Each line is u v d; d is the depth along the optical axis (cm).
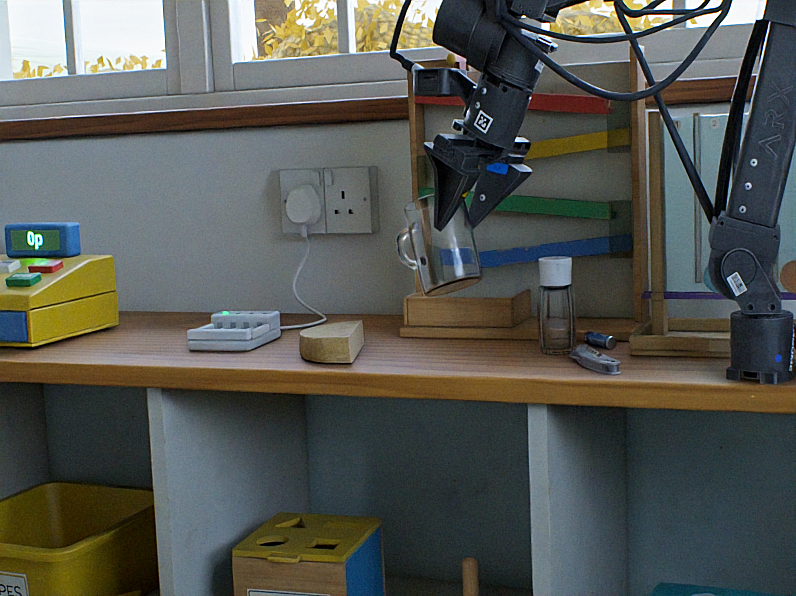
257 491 172.2
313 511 187.3
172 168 192.7
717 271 121.9
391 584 179.6
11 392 197.0
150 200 194.9
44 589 163.4
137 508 186.8
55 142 200.8
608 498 157.8
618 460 162.9
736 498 162.4
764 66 118.9
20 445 199.1
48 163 201.6
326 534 157.2
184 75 214.0
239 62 211.8
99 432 200.9
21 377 156.5
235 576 153.8
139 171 195.1
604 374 130.3
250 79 211.3
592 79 154.5
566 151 153.8
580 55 189.0
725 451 162.2
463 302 155.9
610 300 157.1
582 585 146.0
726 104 159.9
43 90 228.1
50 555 160.4
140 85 219.9
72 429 202.9
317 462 185.9
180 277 194.6
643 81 152.7
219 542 163.0
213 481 161.5
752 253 120.3
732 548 163.4
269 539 157.9
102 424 200.4
